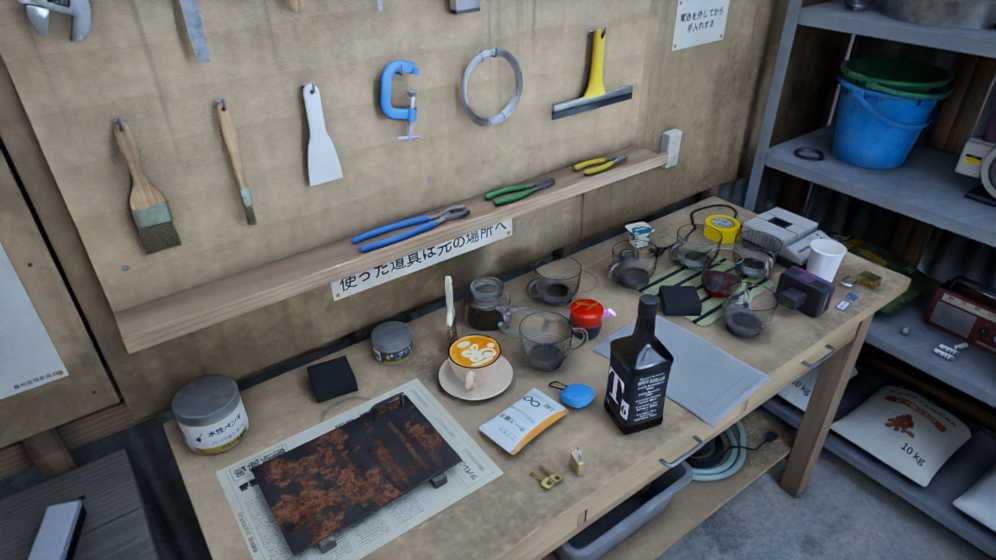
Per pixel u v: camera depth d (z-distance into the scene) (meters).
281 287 1.051
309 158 1.066
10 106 0.846
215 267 1.083
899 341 1.759
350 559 0.944
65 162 0.885
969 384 1.614
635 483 1.224
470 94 1.235
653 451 1.110
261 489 1.028
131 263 0.998
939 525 1.902
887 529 1.893
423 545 0.962
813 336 1.372
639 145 1.651
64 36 0.823
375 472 1.053
